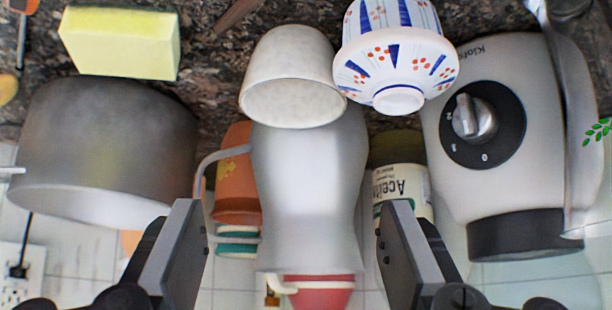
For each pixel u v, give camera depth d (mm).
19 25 247
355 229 632
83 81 340
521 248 262
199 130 490
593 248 368
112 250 603
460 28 292
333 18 287
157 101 377
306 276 502
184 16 279
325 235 324
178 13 275
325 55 272
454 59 226
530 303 72
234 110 438
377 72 231
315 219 328
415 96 233
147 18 262
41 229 525
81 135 324
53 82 342
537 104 257
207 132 497
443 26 291
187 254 93
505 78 269
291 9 277
